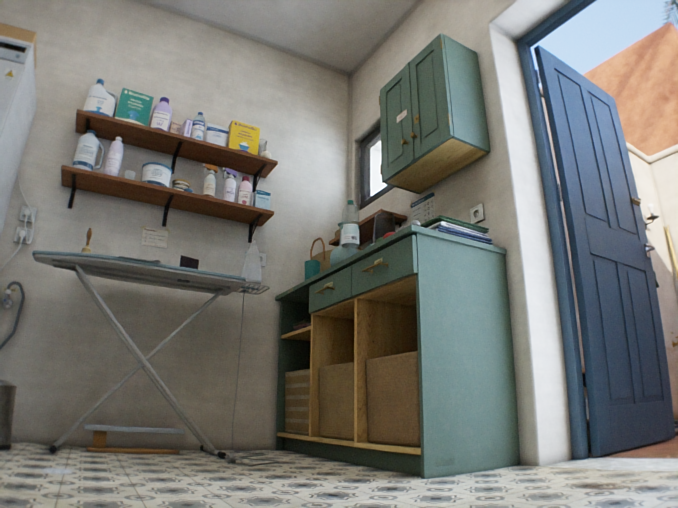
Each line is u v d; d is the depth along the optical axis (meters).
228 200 2.669
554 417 1.789
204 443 2.216
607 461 1.628
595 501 0.980
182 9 2.955
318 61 3.532
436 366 1.642
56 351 2.102
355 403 1.930
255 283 2.558
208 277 2.243
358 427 1.897
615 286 2.156
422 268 1.727
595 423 1.808
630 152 4.164
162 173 2.458
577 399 1.825
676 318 3.823
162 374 2.365
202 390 2.458
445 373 1.656
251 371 2.638
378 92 3.251
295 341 2.797
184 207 2.623
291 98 3.313
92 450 1.861
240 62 3.153
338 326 2.481
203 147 2.639
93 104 2.362
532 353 1.812
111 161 2.325
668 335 3.643
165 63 2.832
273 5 2.976
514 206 2.011
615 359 1.996
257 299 2.777
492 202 2.130
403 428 1.673
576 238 2.055
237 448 2.472
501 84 2.223
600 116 2.601
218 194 2.814
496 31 2.359
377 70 3.321
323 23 3.151
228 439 2.459
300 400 2.437
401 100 2.477
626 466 1.452
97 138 2.479
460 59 2.271
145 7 2.845
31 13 2.397
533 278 1.938
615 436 1.853
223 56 3.088
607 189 2.375
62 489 1.015
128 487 1.154
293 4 2.975
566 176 2.155
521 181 2.080
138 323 2.366
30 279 2.114
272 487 1.318
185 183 2.589
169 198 2.495
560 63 2.493
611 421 1.861
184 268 2.177
